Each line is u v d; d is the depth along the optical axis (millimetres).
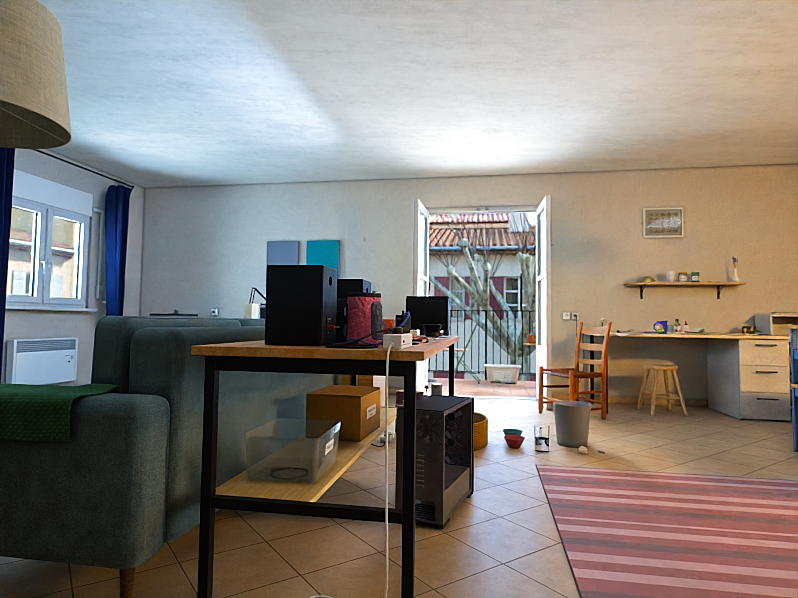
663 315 5393
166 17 2847
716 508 2323
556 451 3344
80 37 3062
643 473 2856
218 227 6344
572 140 4666
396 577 1666
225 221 6332
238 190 6325
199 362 1701
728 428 4175
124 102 3975
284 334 1609
